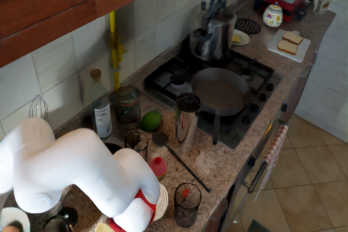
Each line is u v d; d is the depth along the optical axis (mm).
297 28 1818
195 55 1400
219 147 1075
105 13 574
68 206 870
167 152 1043
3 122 825
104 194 505
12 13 414
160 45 1368
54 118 991
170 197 916
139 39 1217
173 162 1014
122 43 1136
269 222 1894
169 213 878
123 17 1081
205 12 1261
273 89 1335
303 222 1905
